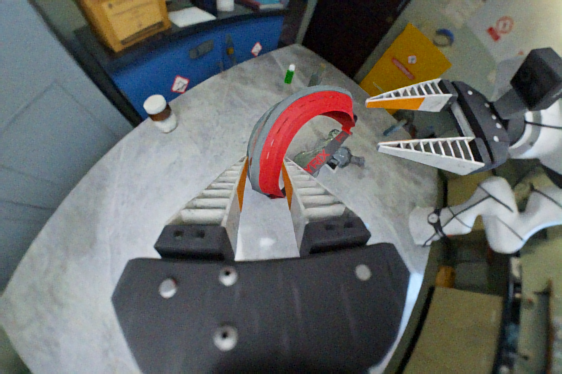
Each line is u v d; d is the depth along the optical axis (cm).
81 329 15.0
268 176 14.6
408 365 85.1
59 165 22.0
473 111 10.0
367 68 170.6
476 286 106.8
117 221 27.6
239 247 36.0
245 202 39.9
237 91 50.4
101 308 19.4
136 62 28.8
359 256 5.2
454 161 10.3
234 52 59.0
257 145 13.1
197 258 5.6
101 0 11.6
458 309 87.4
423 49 91.2
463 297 90.6
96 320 17.7
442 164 11.4
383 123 71.6
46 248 16.8
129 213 29.4
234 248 7.8
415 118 178.5
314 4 132.7
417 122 180.5
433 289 127.6
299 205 8.2
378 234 49.2
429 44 84.8
